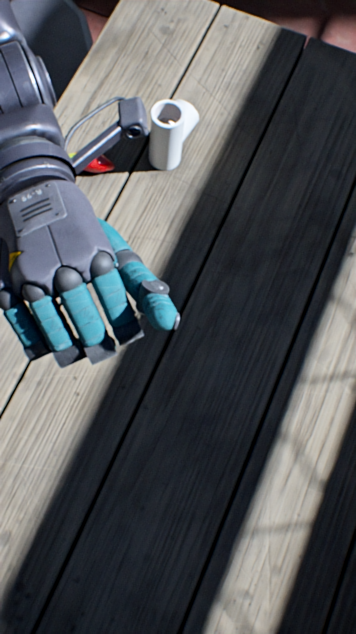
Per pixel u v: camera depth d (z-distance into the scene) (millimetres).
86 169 808
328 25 1953
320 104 870
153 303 479
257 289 774
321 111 867
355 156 845
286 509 689
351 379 742
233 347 748
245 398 729
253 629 649
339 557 675
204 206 810
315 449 712
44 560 662
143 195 811
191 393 728
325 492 697
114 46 888
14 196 540
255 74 883
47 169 547
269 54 895
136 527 677
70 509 680
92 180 815
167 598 655
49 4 1602
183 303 766
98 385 726
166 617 649
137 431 711
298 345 753
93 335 493
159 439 709
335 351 752
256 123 855
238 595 659
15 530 670
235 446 710
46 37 1567
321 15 1965
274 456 708
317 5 1978
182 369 737
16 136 557
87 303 489
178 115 782
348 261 792
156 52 888
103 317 754
